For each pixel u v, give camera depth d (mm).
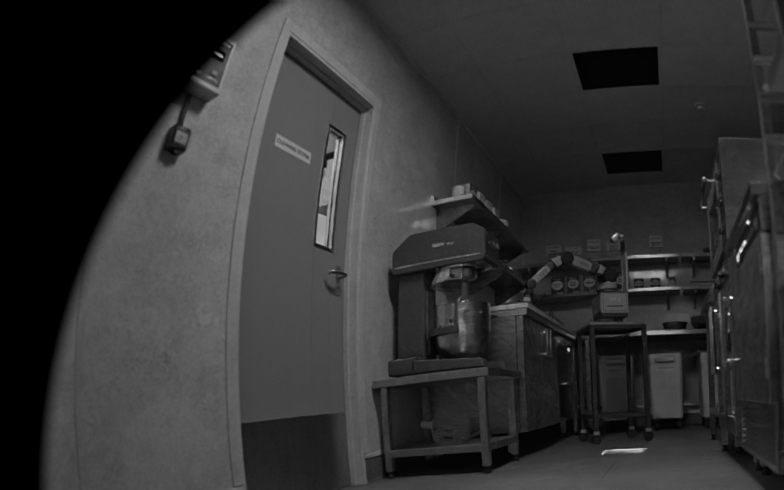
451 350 2683
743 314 1835
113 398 913
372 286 2504
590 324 3762
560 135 4023
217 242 1290
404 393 2965
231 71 1041
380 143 2334
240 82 1118
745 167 2062
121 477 962
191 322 1233
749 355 1768
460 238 2579
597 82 3172
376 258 2512
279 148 1579
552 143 4171
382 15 1874
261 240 1620
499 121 3600
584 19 2350
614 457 3056
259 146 1371
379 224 2493
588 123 3840
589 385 5122
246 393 1656
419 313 2689
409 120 2615
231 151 1222
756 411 1880
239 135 1235
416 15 1978
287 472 1946
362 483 2495
